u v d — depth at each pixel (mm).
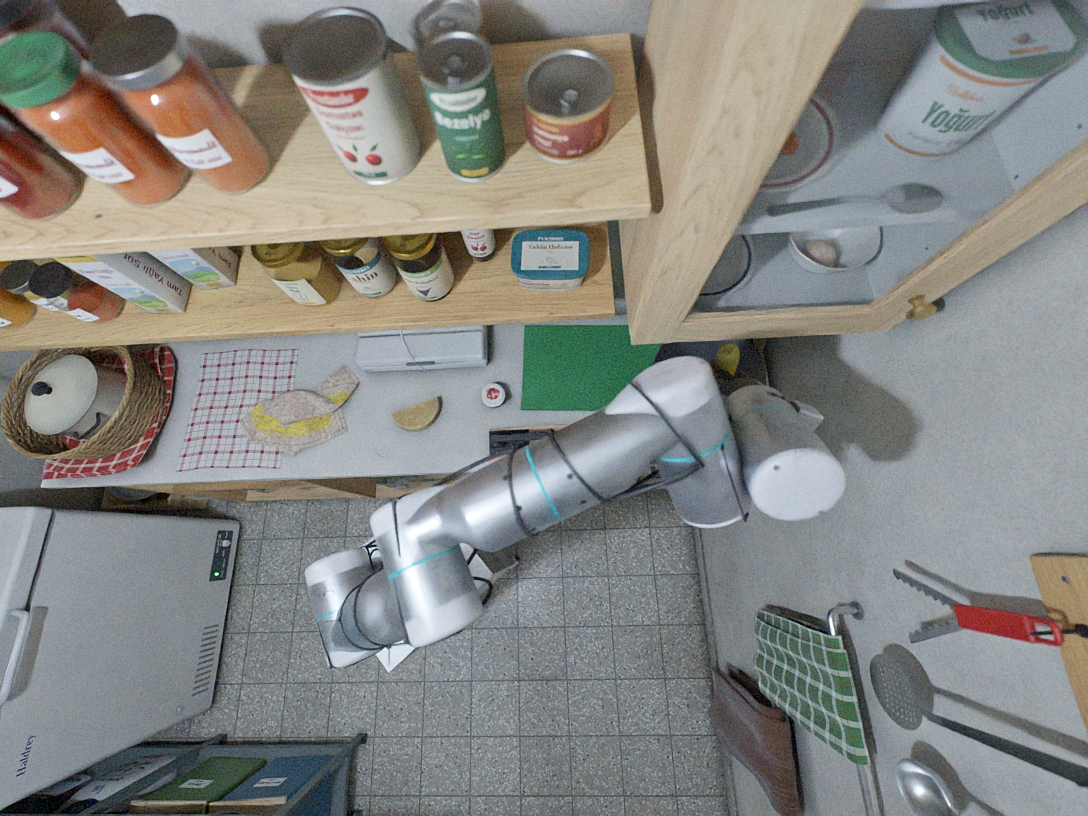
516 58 547
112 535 1404
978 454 605
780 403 565
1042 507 528
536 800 1640
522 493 491
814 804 1050
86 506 1831
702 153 380
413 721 1740
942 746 683
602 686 1733
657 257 551
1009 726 578
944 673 674
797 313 669
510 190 490
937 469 671
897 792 782
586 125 453
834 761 964
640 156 492
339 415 1197
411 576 517
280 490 1956
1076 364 487
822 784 1013
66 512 1281
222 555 1852
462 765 1687
